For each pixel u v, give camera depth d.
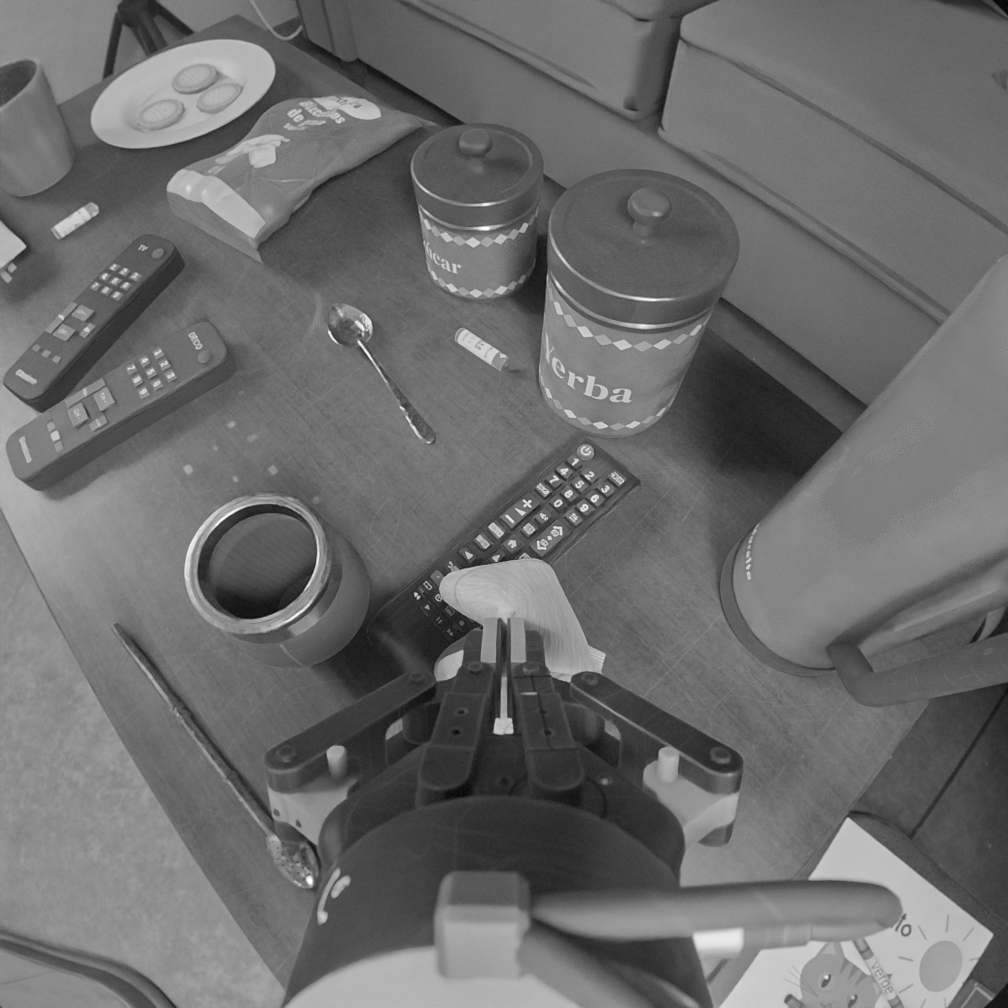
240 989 0.593
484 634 0.220
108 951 0.604
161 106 0.549
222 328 0.436
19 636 0.762
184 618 0.345
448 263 0.411
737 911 0.076
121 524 0.371
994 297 0.143
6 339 0.440
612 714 0.172
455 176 0.371
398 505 0.373
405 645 0.317
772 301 0.767
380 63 1.070
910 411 0.176
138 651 0.330
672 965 0.082
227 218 0.425
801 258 0.692
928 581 0.192
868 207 0.551
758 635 0.310
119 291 0.430
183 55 0.579
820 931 0.110
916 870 0.379
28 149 0.473
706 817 0.143
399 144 0.522
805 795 0.299
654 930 0.074
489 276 0.415
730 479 0.376
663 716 0.168
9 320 0.449
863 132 0.511
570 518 0.343
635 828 0.129
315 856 0.292
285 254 0.466
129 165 0.526
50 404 0.405
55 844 0.653
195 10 1.113
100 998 0.516
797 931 0.109
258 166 0.429
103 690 0.327
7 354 0.433
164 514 0.373
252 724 0.320
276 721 0.320
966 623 0.333
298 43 1.310
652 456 0.384
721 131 0.626
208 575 0.264
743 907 0.076
